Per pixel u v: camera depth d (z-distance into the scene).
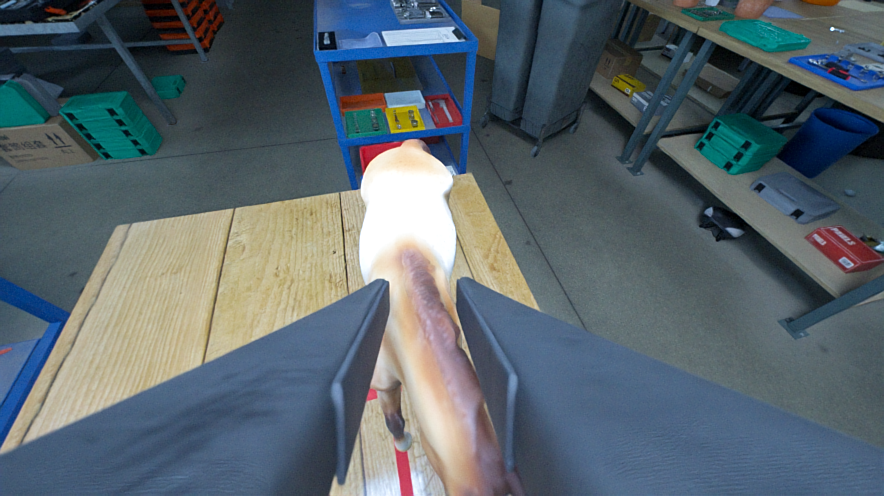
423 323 0.092
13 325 1.327
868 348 1.359
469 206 0.732
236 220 0.686
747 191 1.658
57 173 1.939
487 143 2.264
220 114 2.418
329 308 0.071
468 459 0.070
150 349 0.506
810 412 1.192
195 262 0.614
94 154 2.019
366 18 1.375
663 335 1.372
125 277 0.589
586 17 1.600
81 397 0.460
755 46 1.354
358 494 0.398
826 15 1.676
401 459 0.422
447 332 0.088
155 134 2.122
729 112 2.112
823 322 1.431
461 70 3.031
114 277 0.588
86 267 1.516
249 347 0.051
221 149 2.137
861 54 1.319
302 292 0.578
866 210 1.914
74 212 1.739
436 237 0.151
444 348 0.083
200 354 0.503
